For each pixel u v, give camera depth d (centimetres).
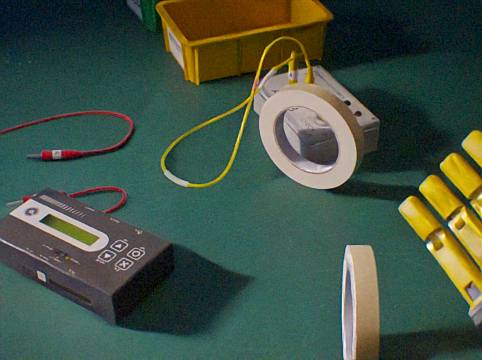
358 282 63.8
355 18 124.1
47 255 77.8
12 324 76.5
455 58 114.1
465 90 107.5
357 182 92.5
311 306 77.7
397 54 115.2
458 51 115.6
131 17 125.6
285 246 84.3
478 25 121.6
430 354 72.9
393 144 98.2
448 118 102.4
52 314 77.4
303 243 84.6
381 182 92.4
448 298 78.2
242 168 94.9
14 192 92.1
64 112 104.9
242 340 74.5
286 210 88.8
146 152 97.7
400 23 122.6
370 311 62.8
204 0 116.6
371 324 62.6
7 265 81.6
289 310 77.3
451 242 54.4
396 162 95.3
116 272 75.8
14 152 98.1
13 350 74.0
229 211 88.9
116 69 113.2
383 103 105.3
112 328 75.9
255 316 76.8
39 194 85.1
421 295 78.6
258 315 76.9
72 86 109.9
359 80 109.9
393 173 93.7
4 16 126.5
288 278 80.7
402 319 76.2
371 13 125.3
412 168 94.4
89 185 92.8
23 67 114.1
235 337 74.8
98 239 80.4
